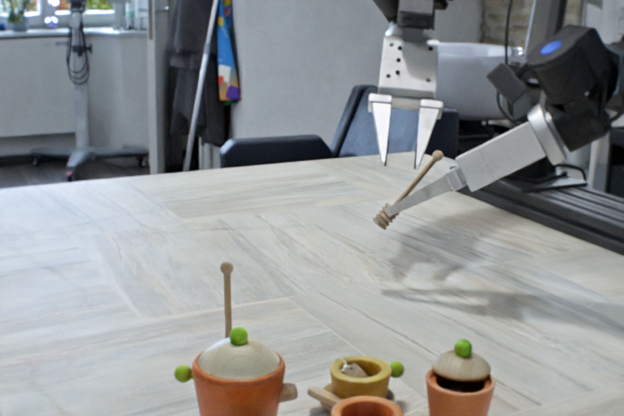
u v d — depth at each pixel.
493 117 3.573
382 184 1.621
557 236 1.326
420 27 1.146
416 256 1.225
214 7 4.528
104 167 5.956
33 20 5.976
